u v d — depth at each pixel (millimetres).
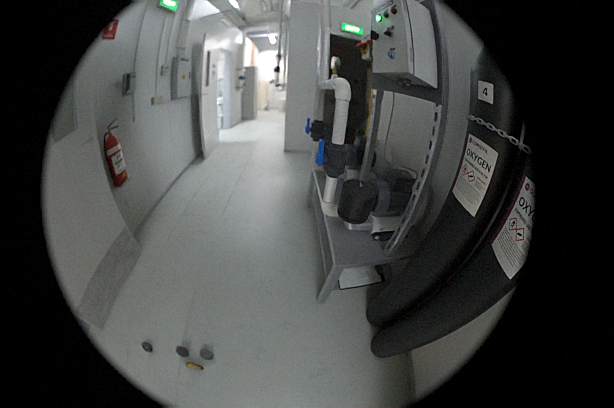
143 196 1312
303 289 992
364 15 1340
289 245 1299
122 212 973
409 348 331
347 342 652
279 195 1827
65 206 250
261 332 726
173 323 636
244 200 1731
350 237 775
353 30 1563
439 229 403
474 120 206
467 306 161
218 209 1594
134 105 927
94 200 531
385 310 621
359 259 667
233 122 4360
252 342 662
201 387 301
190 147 2302
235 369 483
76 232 331
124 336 343
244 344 643
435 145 376
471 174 256
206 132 2440
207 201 1684
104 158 699
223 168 2290
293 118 2532
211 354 516
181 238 1246
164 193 1718
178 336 569
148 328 516
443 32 133
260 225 1460
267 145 3063
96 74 288
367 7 2542
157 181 1564
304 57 1975
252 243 1295
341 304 887
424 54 230
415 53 239
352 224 735
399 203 693
